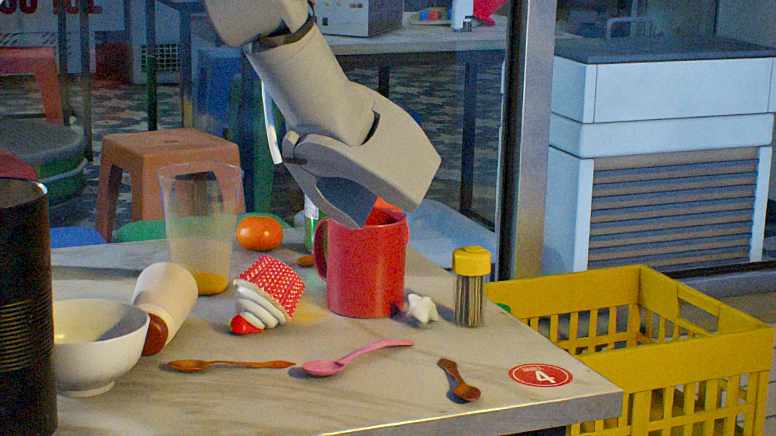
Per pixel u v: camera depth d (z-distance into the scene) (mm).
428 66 7888
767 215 4733
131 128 5947
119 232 2457
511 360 1282
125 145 3508
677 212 2539
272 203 4764
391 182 1192
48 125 4654
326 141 1184
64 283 1468
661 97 2446
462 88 7187
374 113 1220
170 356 1268
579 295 2104
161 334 1251
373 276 1372
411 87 7174
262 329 1336
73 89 6840
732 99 2509
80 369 1136
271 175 4355
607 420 2021
